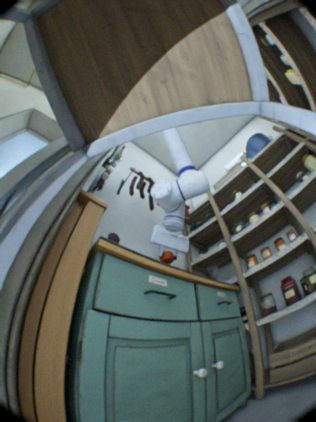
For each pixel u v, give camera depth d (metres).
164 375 0.209
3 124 0.674
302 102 0.541
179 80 0.172
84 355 0.163
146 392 0.151
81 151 0.219
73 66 0.137
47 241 0.251
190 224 1.610
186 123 0.202
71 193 0.361
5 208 0.333
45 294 0.221
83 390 0.096
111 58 0.140
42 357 0.108
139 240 1.038
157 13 0.079
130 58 0.143
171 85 0.179
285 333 0.481
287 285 0.567
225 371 0.282
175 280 0.471
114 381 0.149
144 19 0.089
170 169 2.515
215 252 1.065
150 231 1.180
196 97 0.191
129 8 0.066
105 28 0.094
